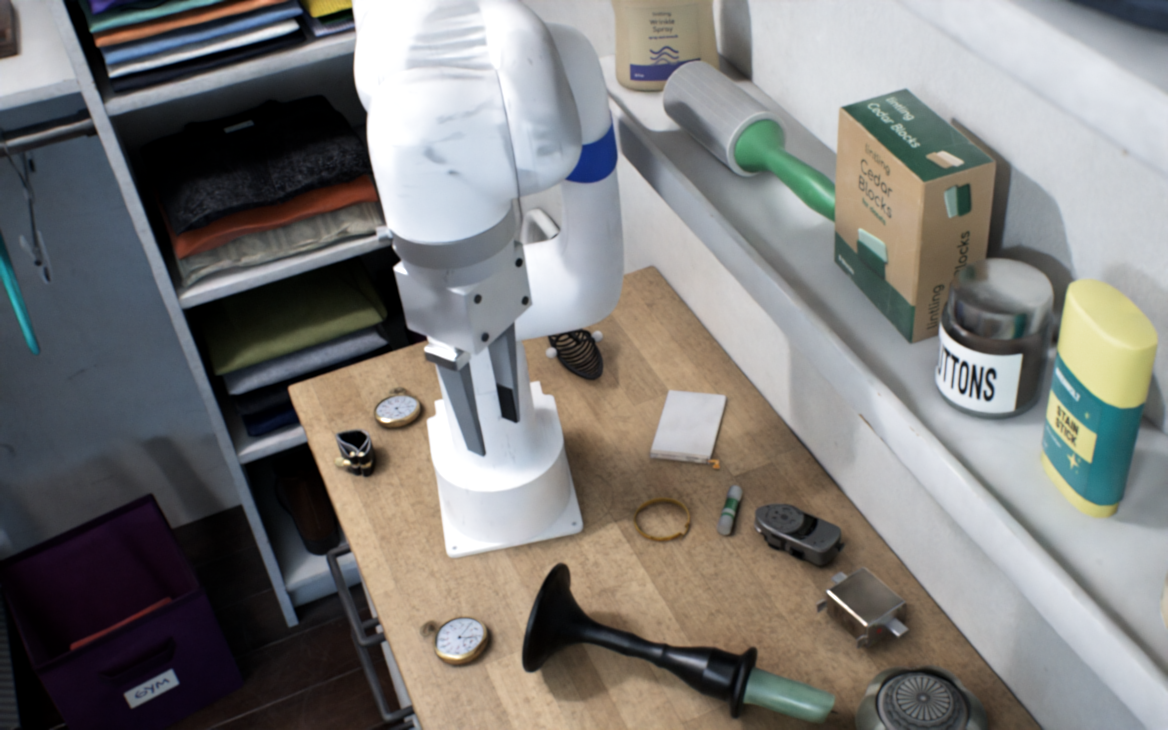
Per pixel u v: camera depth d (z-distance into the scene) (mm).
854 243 917
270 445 2187
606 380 1431
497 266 822
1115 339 682
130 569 2417
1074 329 712
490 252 808
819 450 1304
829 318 912
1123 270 790
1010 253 891
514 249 844
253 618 2462
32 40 1817
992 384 801
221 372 2098
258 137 2041
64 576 2348
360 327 2150
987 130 870
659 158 1054
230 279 1994
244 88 2195
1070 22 298
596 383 1429
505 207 805
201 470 2603
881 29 949
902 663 1123
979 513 757
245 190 1936
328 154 1966
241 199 1926
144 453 2528
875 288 907
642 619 1182
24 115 2083
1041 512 764
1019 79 314
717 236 988
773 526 1217
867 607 1133
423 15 836
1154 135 279
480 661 1165
